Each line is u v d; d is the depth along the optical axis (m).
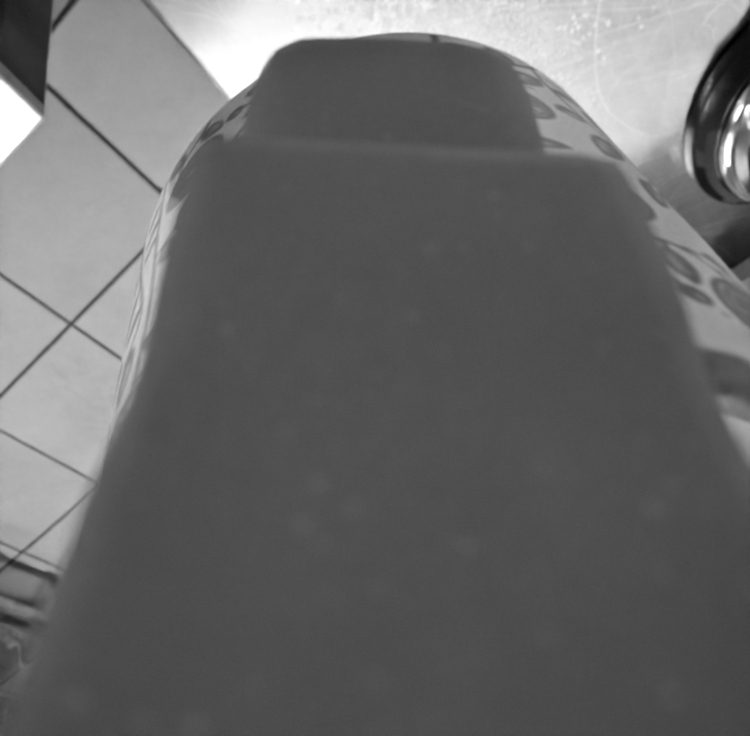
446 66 0.051
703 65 0.345
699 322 0.055
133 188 1.201
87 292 1.322
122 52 1.055
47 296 1.312
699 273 0.063
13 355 1.388
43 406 1.489
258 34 0.300
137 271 1.311
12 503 1.672
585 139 0.084
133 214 1.233
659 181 0.387
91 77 1.071
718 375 0.053
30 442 1.551
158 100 1.111
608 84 0.343
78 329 1.376
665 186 0.390
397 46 0.054
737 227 0.419
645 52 0.336
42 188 1.173
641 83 0.346
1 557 1.800
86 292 1.321
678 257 0.064
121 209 1.223
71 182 1.175
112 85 1.084
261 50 0.304
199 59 0.303
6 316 1.325
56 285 1.300
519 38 0.321
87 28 1.025
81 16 1.013
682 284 0.060
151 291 0.090
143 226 1.252
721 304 0.060
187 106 1.125
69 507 1.718
